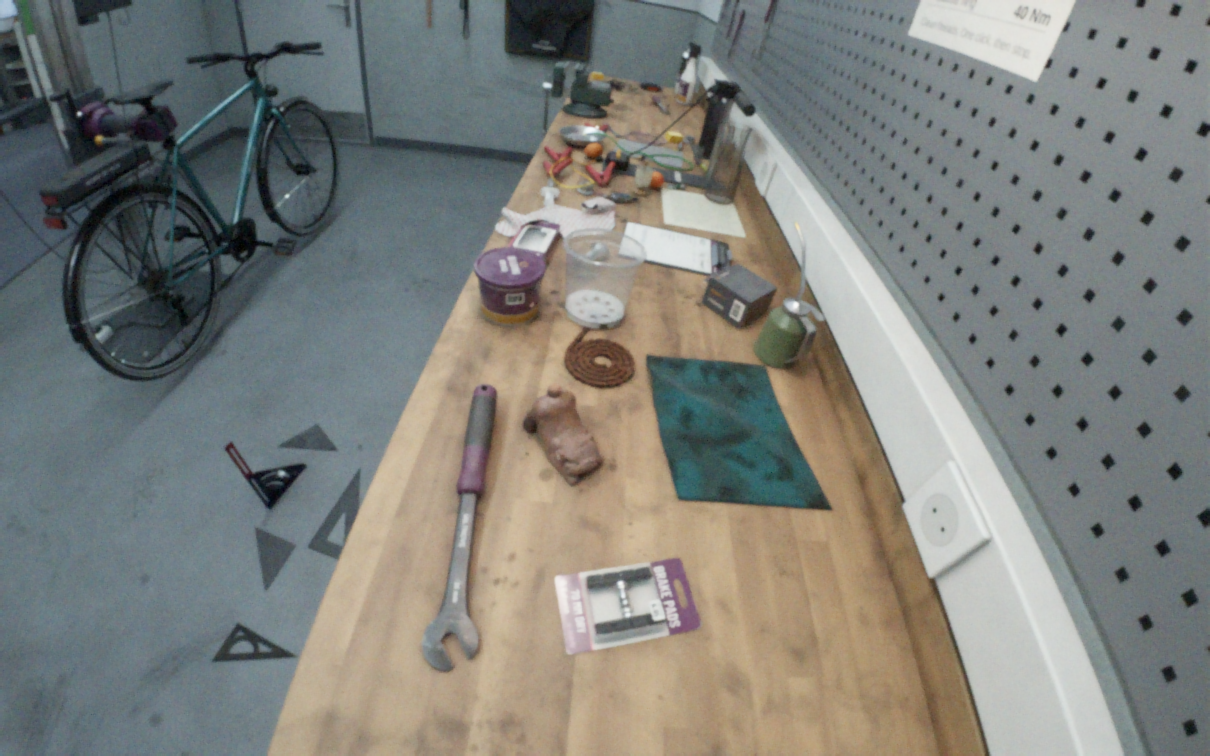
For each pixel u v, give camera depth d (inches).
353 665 14.45
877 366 22.01
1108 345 11.65
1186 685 7.20
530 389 25.44
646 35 115.26
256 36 113.17
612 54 118.94
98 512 45.02
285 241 76.84
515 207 40.97
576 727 14.32
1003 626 12.36
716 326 32.31
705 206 47.43
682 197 48.22
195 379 62.84
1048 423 13.57
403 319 80.19
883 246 24.91
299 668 13.94
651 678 15.86
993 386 16.27
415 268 91.83
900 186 23.70
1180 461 8.96
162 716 32.84
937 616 16.61
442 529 18.87
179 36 101.25
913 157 22.65
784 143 43.44
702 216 45.44
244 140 131.44
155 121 48.00
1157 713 7.66
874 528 21.94
